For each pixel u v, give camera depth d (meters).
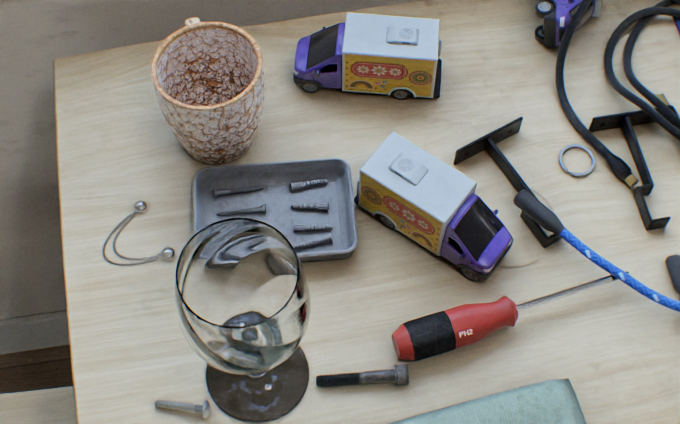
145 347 0.802
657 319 0.812
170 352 0.800
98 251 0.845
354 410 0.777
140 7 1.010
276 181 0.872
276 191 0.869
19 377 1.579
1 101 1.088
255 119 0.844
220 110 0.798
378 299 0.823
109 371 0.792
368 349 0.802
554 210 0.864
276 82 0.931
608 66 0.930
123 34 1.039
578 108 0.917
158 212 0.864
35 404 1.089
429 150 0.894
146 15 1.022
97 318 0.815
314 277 0.833
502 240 0.813
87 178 0.881
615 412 0.773
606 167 0.886
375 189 0.816
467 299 0.823
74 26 1.013
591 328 0.809
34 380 1.577
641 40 0.958
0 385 1.571
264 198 0.866
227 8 1.037
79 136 0.903
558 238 0.844
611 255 0.842
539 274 0.834
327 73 0.896
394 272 0.835
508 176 0.873
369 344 0.804
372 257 0.842
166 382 0.788
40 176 1.224
